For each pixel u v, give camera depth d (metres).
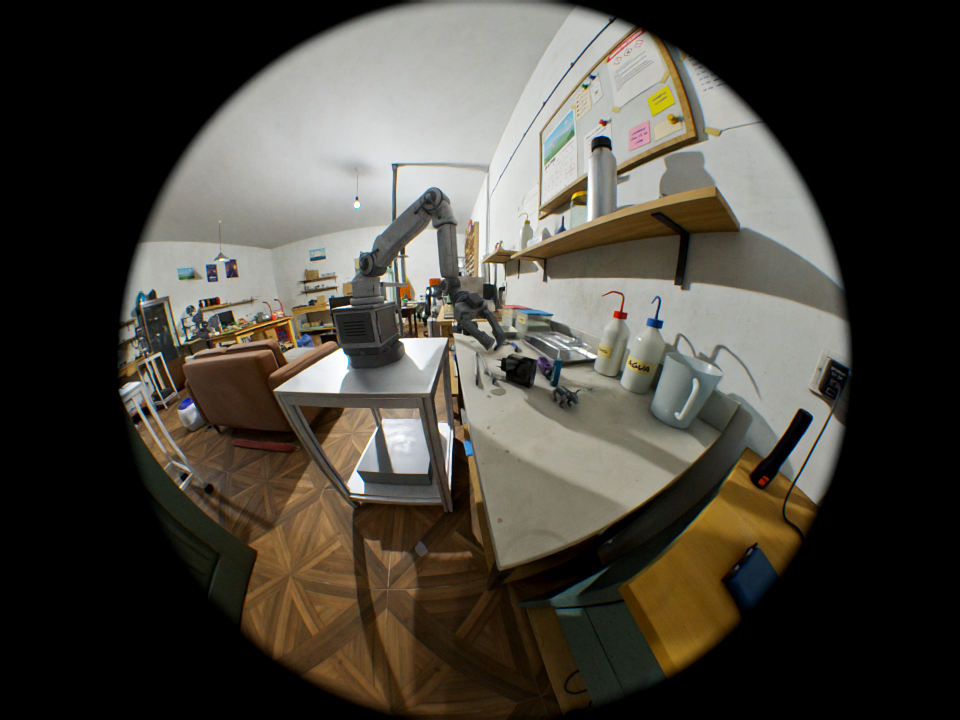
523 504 0.154
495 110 0.815
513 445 0.230
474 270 2.702
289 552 0.373
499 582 0.299
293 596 0.222
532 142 0.718
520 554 0.111
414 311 3.096
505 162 1.155
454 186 2.135
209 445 0.610
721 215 0.127
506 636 0.272
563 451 0.217
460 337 0.746
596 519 0.131
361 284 0.507
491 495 0.164
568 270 0.687
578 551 0.449
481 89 0.618
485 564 0.524
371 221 3.507
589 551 0.475
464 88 0.610
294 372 0.886
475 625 0.309
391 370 0.552
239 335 1.457
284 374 0.806
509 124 0.925
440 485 0.614
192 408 0.625
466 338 0.733
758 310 0.137
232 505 0.395
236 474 0.563
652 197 0.284
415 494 0.685
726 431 0.197
